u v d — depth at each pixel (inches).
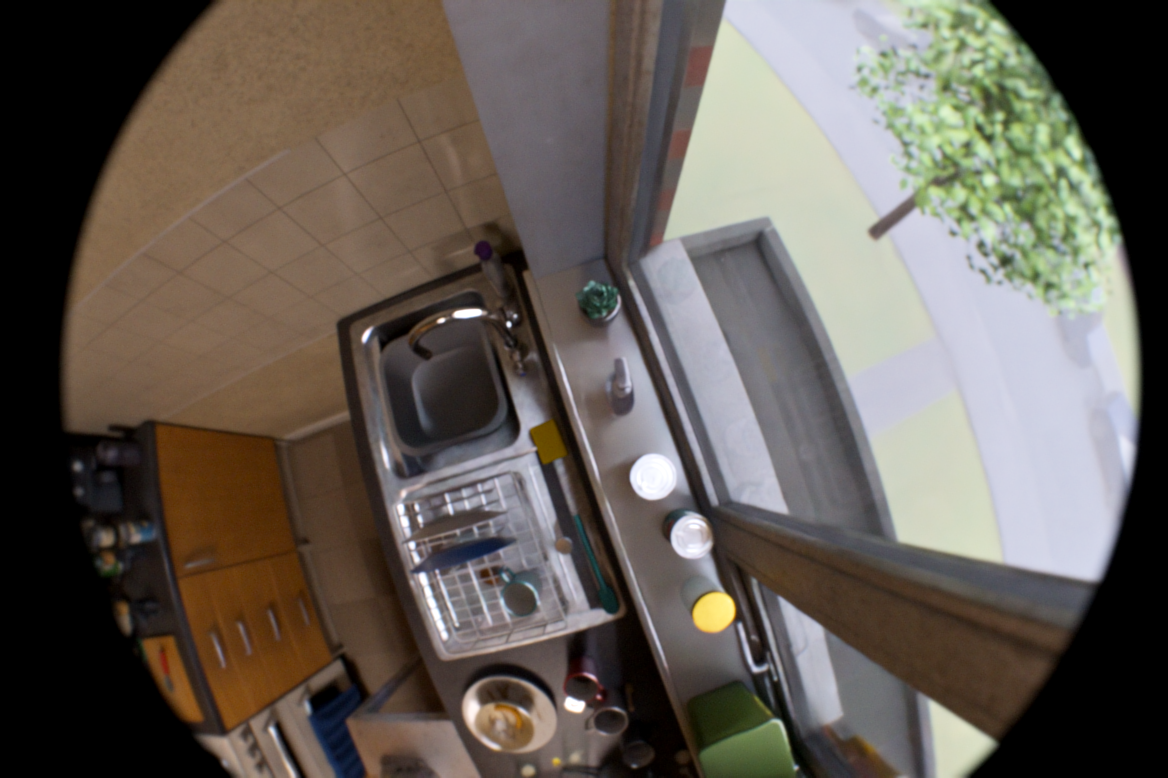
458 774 32.28
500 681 31.04
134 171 12.95
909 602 7.50
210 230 20.34
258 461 59.87
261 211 21.68
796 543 14.06
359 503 69.70
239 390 43.76
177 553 35.73
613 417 30.62
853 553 10.63
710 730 20.65
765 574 18.17
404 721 33.78
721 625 22.90
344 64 15.42
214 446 49.77
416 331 26.04
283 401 53.55
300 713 42.92
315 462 71.29
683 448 28.82
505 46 12.39
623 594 33.90
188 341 29.36
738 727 19.89
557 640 32.94
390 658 63.04
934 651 6.45
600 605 33.62
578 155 20.33
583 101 16.58
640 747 29.38
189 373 34.13
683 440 28.30
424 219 31.13
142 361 27.45
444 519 31.51
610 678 32.07
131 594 31.56
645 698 31.54
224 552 44.44
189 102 12.08
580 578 34.25
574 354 31.65
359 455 36.56
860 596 9.64
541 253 29.36
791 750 21.76
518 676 32.08
